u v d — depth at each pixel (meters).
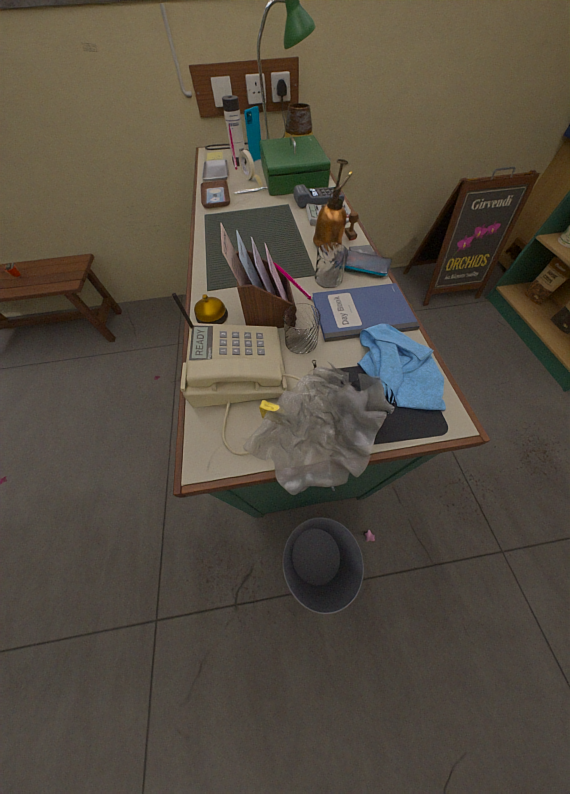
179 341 1.823
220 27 1.053
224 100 0.972
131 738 0.891
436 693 0.925
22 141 1.233
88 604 1.082
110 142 1.283
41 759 0.873
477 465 1.328
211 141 1.339
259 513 1.081
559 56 1.277
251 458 0.470
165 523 1.231
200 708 0.922
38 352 1.808
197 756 0.867
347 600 0.806
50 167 1.326
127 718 0.915
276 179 0.942
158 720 0.910
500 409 1.486
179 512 1.254
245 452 0.470
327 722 0.897
